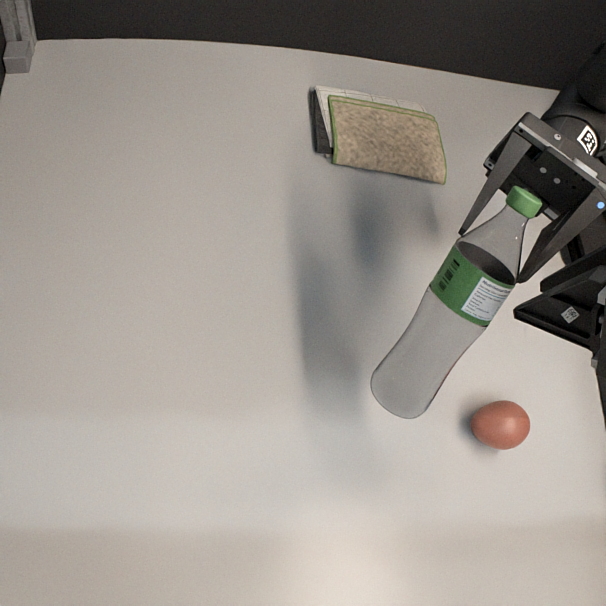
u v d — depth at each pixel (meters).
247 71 0.800
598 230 0.679
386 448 0.643
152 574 0.606
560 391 0.661
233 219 0.724
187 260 0.707
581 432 0.645
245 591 0.601
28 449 0.644
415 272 0.706
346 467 0.637
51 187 0.738
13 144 0.759
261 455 0.642
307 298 0.694
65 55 0.809
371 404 0.657
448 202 0.738
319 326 0.684
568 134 0.411
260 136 0.763
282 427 0.650
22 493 0.630
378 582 0.601
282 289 0.697
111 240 0.715
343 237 0.718
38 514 0.624
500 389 0.662
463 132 0.777
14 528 0.620
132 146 0.756
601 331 0.333
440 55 0.783
